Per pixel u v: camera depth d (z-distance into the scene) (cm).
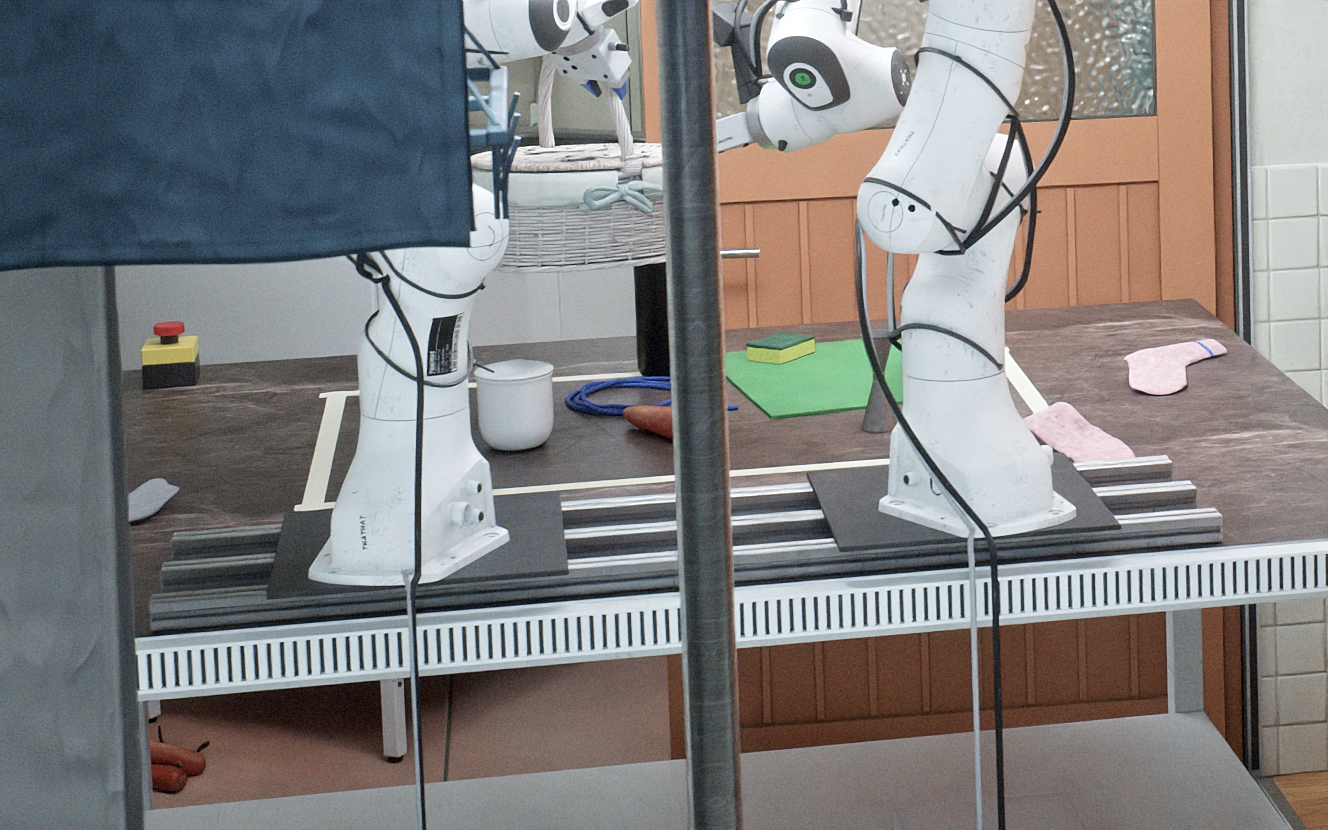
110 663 193.3
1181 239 445.8
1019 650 450.0
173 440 359.7
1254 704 458.5
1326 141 453.6
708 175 197.0
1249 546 303.6
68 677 192.6
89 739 193.4
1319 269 455.0
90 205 166.8
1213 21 446.8
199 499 332.5
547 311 511.0
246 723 499.7
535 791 402.3
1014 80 301.9
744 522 306.2
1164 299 446.4
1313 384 456.5
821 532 308.0
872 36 437.1
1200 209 445.7
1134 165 443.7
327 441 356.8
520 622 287.4
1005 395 307.6
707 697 200.4
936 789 398.7
